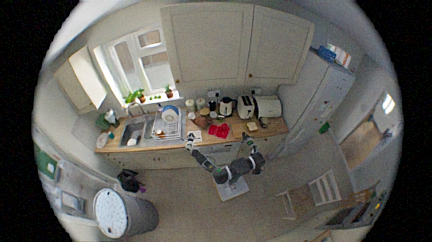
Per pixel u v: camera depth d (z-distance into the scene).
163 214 1.488
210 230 1.376
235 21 0.631
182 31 0.646
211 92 1.471
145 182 1.798
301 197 1.239
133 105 1.435
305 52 0.819
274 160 2.079
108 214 0.740
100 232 0.643
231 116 1.471
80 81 0.628
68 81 0.538
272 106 1.438
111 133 1.252
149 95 1.549
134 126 1.525
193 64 0.872
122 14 0.540
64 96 0.612
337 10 0.228
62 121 0.602
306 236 0.758
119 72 1.164
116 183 1.687
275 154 1.847
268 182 1.835
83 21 0.210
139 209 1.075
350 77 0.662
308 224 1.054
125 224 0.712
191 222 1.448
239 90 1.545
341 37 0.798
